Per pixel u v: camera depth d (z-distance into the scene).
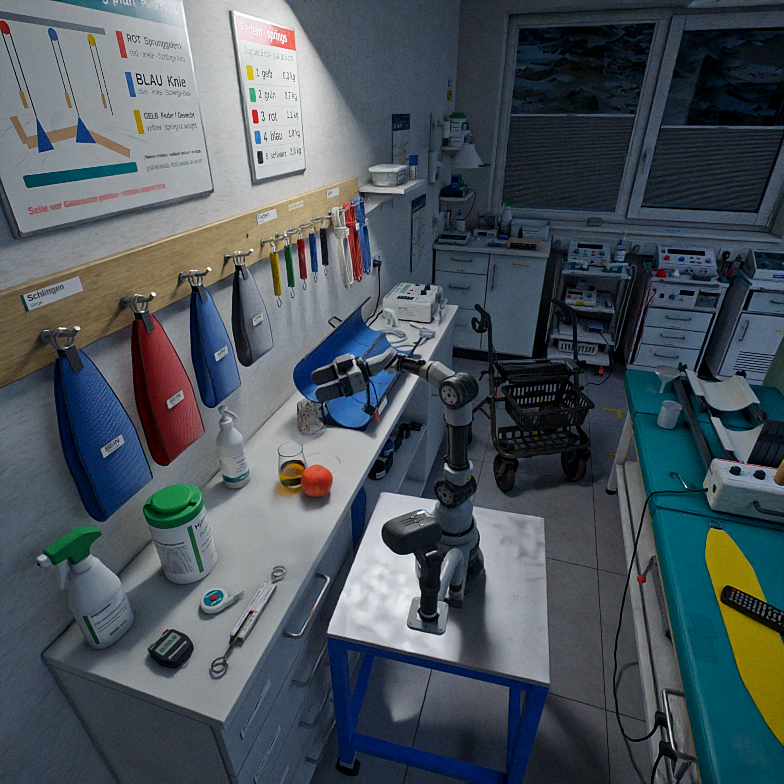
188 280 1.088
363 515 1.766
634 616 1.745
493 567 1.300
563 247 3.739
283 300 1.607
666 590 1.356
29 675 0.913
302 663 1.183
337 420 1.576
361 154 2.045
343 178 1.910
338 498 1.294
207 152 1.147
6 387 0.793
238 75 1.224
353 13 1.779
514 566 1.303
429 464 2.513
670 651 1.602
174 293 1.095
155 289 1.040
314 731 1.353
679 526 1.507
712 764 0.966
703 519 1.532
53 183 0.807
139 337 0.957
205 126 1.139
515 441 2.573
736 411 2.076
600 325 3.681
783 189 3.386
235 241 1.279
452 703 1.671
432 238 3.509
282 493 1.311
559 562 2.189
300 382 1.575
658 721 1.240
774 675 1.110
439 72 3.019
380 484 1.932
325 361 1.728
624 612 1.972
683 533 1.482
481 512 1.476
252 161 1.319
